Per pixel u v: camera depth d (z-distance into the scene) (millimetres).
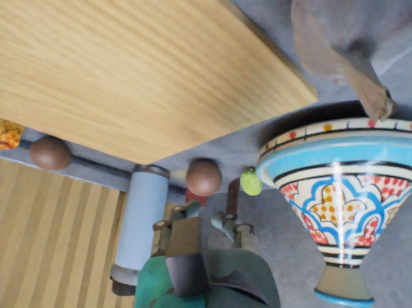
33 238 373
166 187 441
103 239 457
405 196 173
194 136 251
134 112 214
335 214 183
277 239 440
